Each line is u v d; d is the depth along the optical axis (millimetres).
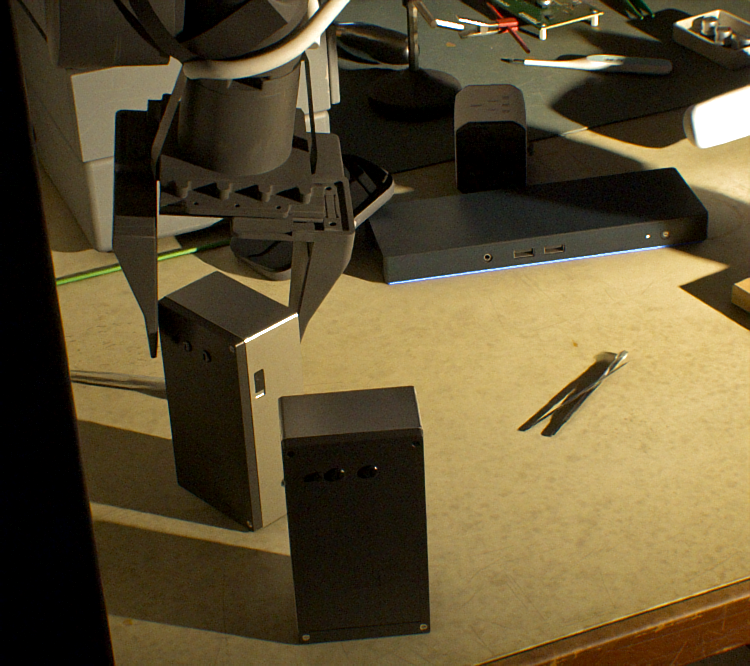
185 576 964
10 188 652
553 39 1524
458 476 1027
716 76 1449
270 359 950
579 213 1230
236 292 971
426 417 1076
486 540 978
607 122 1389
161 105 966
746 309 1154
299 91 1242
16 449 703
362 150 1367
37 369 690
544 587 944
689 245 1232
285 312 952
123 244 920
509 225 1220
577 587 943
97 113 1193
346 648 911
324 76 1244
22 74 636
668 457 1033
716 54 1463
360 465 862
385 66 1493
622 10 1569
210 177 922
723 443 1042
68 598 745
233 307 959
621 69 1456
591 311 1167
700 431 1052
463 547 974
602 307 1170
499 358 1126
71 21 849
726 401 1076
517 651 905
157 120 977
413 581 900
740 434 1048
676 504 997
